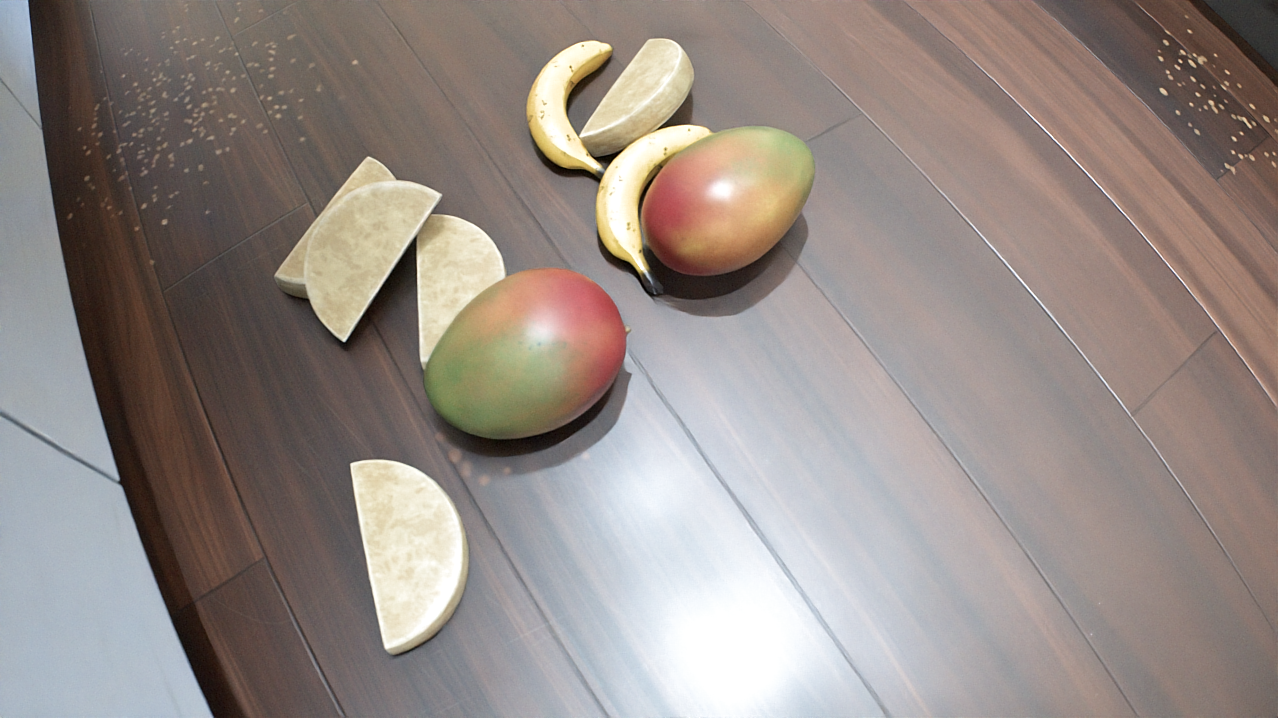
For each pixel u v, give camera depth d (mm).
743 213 556
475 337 522
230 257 654
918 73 733
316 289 587
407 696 520
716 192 553
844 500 573
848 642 535
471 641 536
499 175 681
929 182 681
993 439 590
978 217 668
